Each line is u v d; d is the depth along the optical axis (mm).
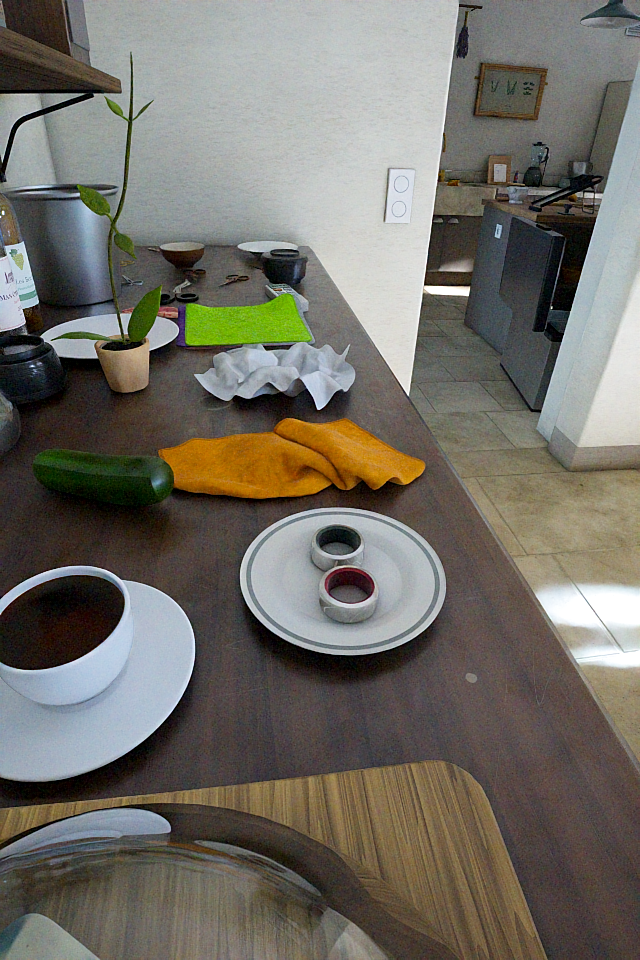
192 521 469
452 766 271
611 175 1990
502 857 235
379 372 772
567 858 253
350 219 1614
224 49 1325
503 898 221
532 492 2198
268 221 1585
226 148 1458
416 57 1392
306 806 252
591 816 270
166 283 1178
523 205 3411
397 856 235
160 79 1343
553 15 4399
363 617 367
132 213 1518
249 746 299
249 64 1352
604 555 1876
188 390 700
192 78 1352
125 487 445
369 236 1651
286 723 312
